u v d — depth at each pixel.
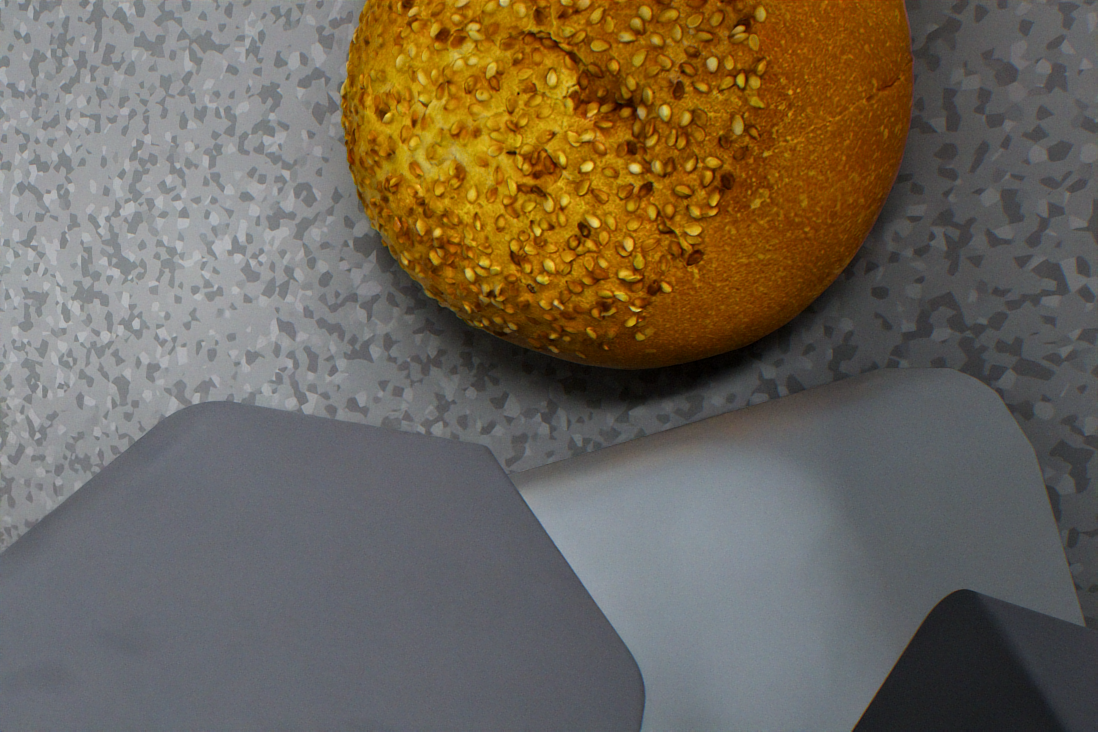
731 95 0.200
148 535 0.068
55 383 0.322
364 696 0.059
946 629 0.087
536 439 0.259
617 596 0.154
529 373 0.258
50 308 0.320
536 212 0.216
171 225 0.298
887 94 0.202
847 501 0.152
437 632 0.065
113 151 0.303
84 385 0.318
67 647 0.058
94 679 0.056
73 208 0.312
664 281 0.213
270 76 0.279
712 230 0.207
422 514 0.076
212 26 0.285
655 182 0.206
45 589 0.062
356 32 0.239
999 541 0.178
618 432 0.250
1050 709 0.073
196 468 0.075
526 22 0.211
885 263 0.221
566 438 0.256
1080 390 0.208
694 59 0.200
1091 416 0.208
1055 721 0.073
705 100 0.201
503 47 0.213
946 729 0.083
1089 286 0.205
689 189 0.205
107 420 0.315
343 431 0.084
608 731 0.060
